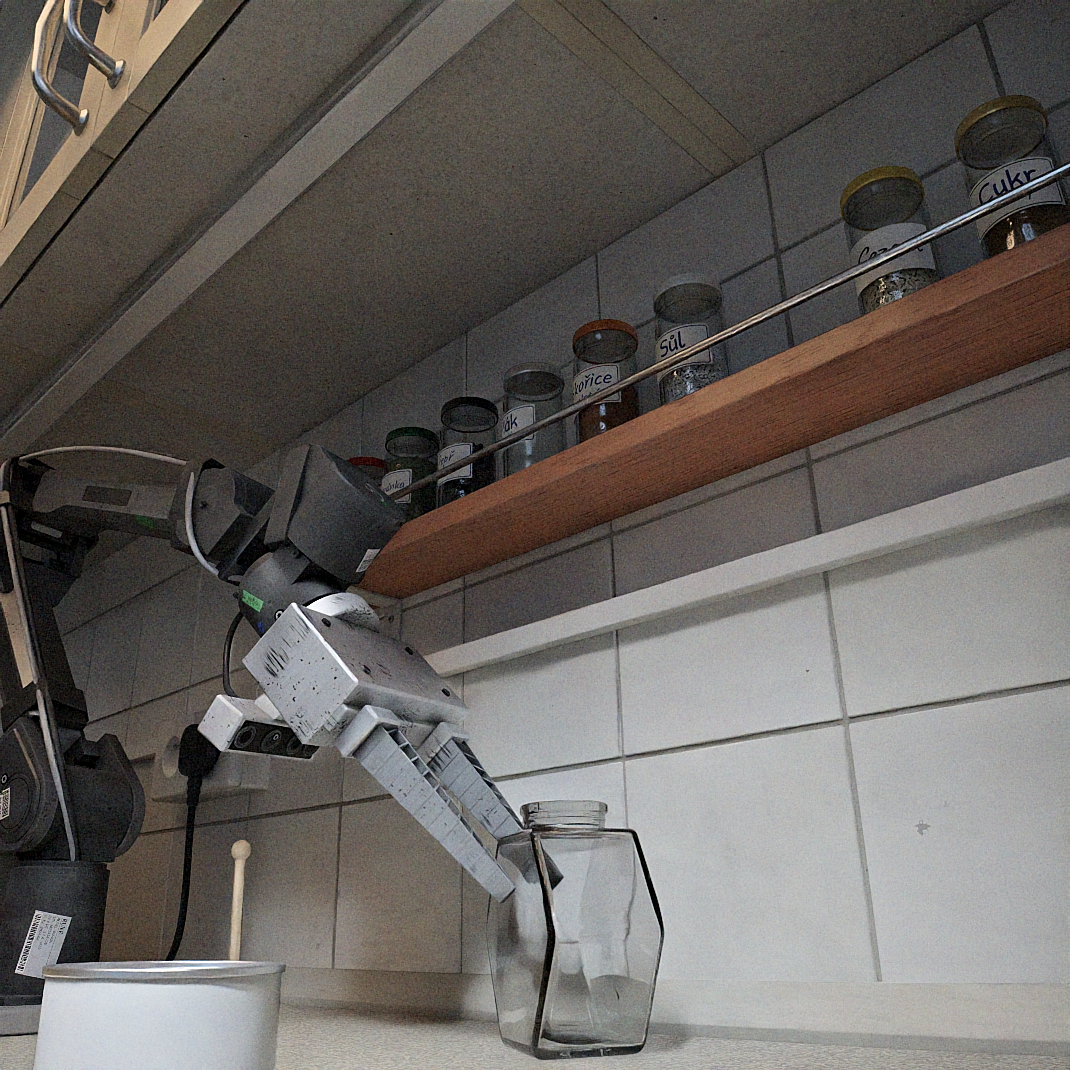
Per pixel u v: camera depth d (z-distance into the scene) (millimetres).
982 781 446
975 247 520
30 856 631
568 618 649
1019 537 463
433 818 487
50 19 672
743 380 512
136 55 617
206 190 679
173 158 649
